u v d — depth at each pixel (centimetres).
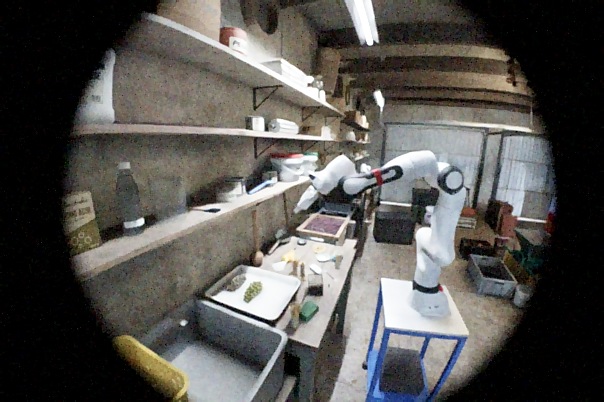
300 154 154.6
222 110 107.4
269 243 166.5
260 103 129.3
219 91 103.5
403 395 105.1
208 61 81.7
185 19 56.0
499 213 381.9
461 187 80.6
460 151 501.6
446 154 510.8
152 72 70.7
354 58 282.2
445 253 84.2
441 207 89.4
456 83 311.8
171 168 84.9
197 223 71.9
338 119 327.0
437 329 87.5
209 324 94.7
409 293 106.3
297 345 84.0
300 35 176.2
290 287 116.0
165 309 86.8
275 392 75.8
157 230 64.3
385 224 341.8
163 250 84.9
